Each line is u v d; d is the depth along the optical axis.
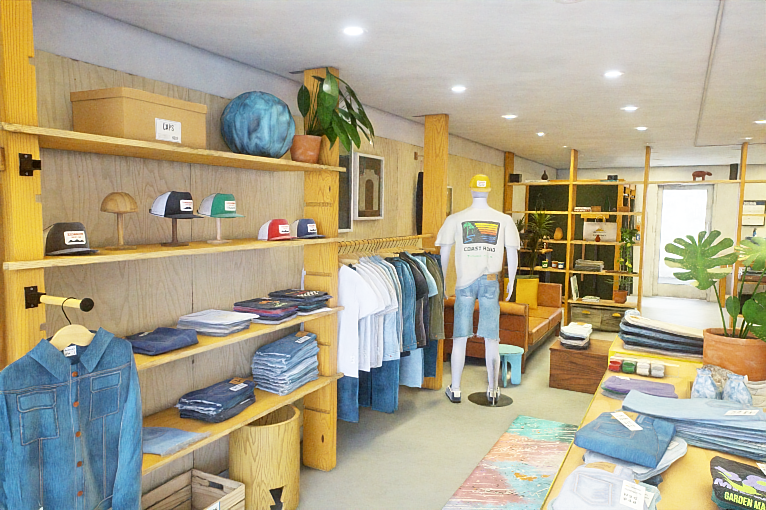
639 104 4.419
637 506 1.527
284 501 3.030
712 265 3.113
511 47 2.886
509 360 5.310
